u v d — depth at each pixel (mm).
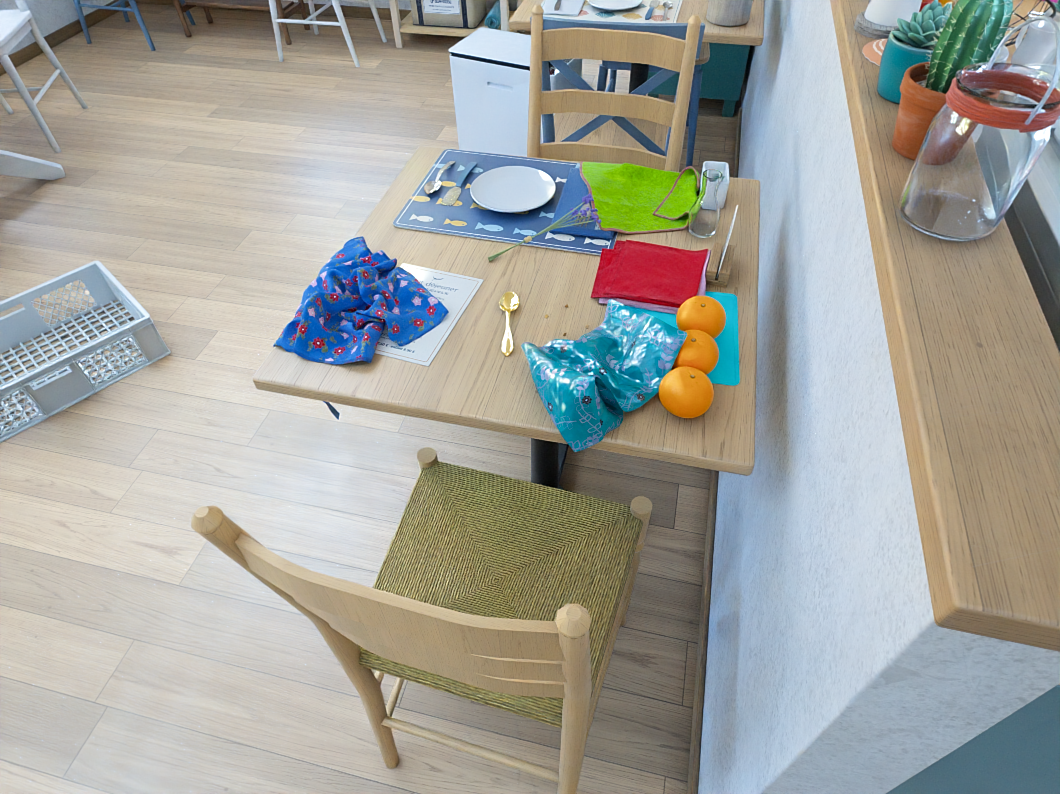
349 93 3317
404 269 1116
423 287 1060
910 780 739
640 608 1484
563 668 662
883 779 647
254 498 1704
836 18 1045
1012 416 476
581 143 1627
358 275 1014
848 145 861
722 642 1192
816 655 646
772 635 834
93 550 1612
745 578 1075
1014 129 535
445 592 1041
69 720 1351
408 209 1234
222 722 1342
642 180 1280
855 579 574
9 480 1759
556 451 1470
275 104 3251
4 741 1327
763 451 1101
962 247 612
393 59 3593
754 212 1210
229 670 1411
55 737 1330
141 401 1940
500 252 1127
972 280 579
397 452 1794
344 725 1333
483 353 978
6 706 1372
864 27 949
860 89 837
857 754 616
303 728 1331
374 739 1314
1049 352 518
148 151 2957
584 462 1758
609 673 1390
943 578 402
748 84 2857
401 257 1141
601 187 1235
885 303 590
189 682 1396
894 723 549
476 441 1813
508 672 694
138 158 2917
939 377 503
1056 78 502
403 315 1002
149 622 1487
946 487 437
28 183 2792
